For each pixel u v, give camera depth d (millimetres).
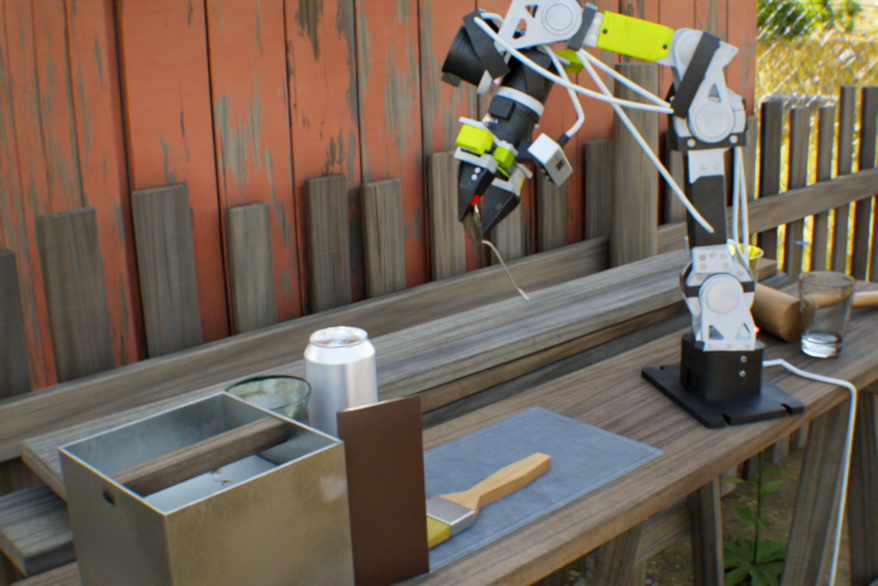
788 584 1447
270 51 1411
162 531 683
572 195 1904
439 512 931
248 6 1373
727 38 2159
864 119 2616
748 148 2236
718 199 1128
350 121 1531
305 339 1479
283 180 1469
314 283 1510
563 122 1849
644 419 1160
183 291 1360
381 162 1586
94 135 1342
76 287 1253
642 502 975
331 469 781
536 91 1110
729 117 1095
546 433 1129
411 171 1631
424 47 1600
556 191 1827
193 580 701
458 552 892
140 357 1387
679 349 1380
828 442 1416
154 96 1308
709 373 1172
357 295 1605
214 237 1412
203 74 1350
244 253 1414
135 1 1261
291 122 1461
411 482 830
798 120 2368
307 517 771
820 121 2462
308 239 1498
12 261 1189
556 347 1338
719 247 1147
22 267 1669
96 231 1257
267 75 1416
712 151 1117
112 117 1292
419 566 854
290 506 757
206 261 1410
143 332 1383
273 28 1407
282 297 1507
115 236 1354
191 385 1363
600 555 1694
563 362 1353
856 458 1520
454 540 912
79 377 1278
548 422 1158
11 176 1623
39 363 1704
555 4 1072
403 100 1592
